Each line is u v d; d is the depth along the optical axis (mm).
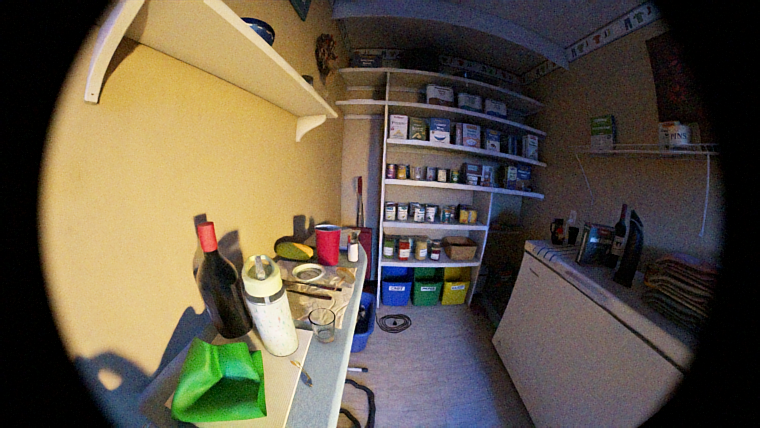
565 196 1140
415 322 1489
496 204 1819
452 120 1613
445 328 1395
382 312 1618
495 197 1805
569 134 1015
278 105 571
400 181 1435
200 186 303
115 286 92
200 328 261
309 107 642
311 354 285
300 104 595
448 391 804
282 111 627
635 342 178
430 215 1558
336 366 267
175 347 176
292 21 473
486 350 1091
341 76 1359
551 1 423
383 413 682
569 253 726
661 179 300
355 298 481
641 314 195
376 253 1945
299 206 907
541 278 790
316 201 1156
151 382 88
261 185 569
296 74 376
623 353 204
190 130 245
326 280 552
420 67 1255
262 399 161
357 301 473
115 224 104
